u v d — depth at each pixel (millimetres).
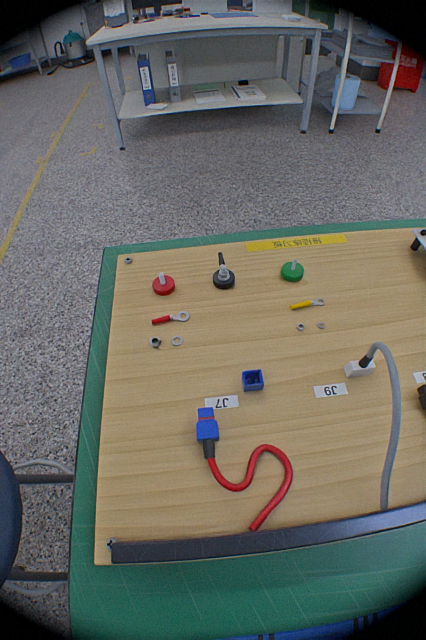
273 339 302
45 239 1657
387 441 240
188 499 227
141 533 215
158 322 318
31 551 833
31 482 600
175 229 1624
